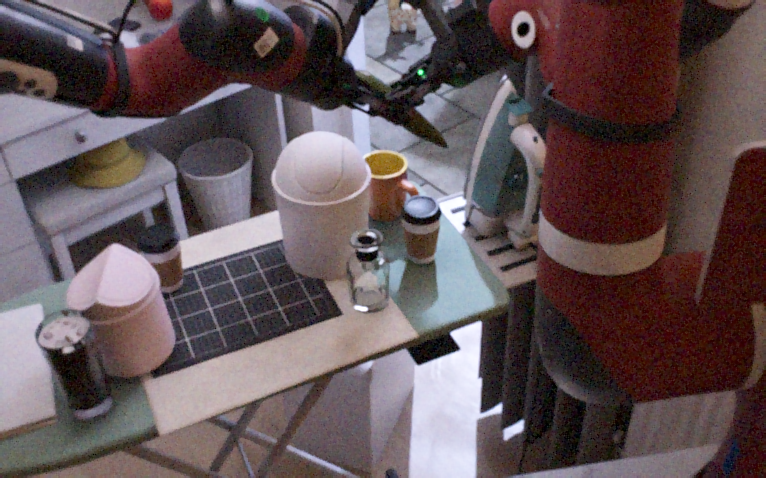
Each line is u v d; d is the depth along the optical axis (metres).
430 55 1.122
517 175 1.412
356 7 1.012
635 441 1.850
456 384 2.362
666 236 1.643
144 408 1.183
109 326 1.152
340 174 1.273
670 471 1.039
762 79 1.330
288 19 0.937
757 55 1.320
